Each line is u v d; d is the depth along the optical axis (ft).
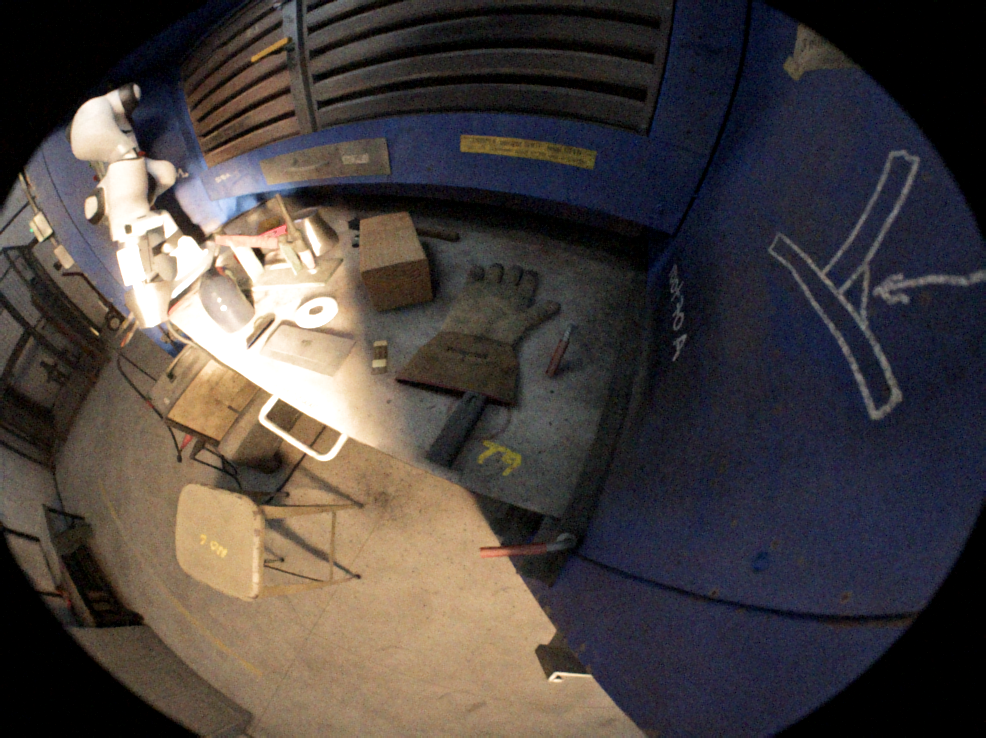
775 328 0.342
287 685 1.154
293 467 3.517
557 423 1.033
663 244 1.348
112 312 5.183
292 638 1.883
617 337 1.284
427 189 2.831
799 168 0.218
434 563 2.932
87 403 3.476
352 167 1.334
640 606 0.296
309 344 1.194
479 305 1.278
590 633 0.336
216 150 1.306
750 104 0.287
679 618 0.205
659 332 1.007
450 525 3.253
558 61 0.535
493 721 1.170
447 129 0.996
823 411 0.198
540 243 1.759
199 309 1.404
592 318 1.353
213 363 2.250
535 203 2.593
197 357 2.179
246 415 2.849
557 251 1.707
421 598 2.616
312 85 0.755
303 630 2.027
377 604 2.500
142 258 0.797
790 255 0.306
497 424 1.027
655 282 1.310
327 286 1.471
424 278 1.242
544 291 1.456
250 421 2.807
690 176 0.807
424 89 0.811
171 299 1.504
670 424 0.635
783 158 0.258
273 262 1.672
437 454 0.864
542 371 1.164
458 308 1.277
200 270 1.642
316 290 1.452
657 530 0.437
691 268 0.839
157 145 0.785
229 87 0.597
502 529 2.009
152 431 3.504
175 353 2.467
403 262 1.124
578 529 0.775
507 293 1.340
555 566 0.745
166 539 2.322
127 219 0.555
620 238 1.900
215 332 1.272
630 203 1.071
